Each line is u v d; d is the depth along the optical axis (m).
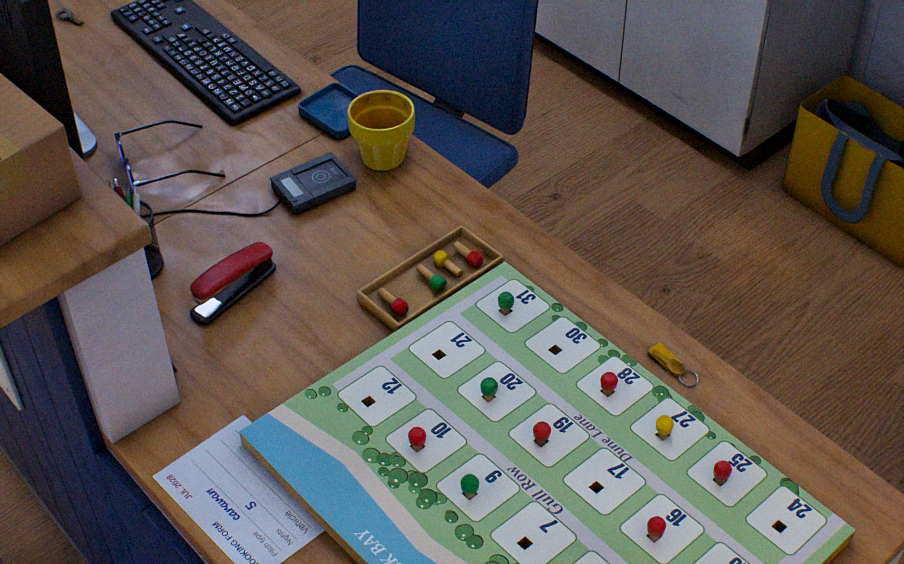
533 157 3.157
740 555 1.453
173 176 1.927
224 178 1.971
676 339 1.732
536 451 1.565
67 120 1.760
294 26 3.572
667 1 2.959
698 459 1.555
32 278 1.364
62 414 1.672
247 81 2.119
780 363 2.676
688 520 1.490
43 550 2.331
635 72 3.174
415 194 1.943
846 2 2.993
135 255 1.449
